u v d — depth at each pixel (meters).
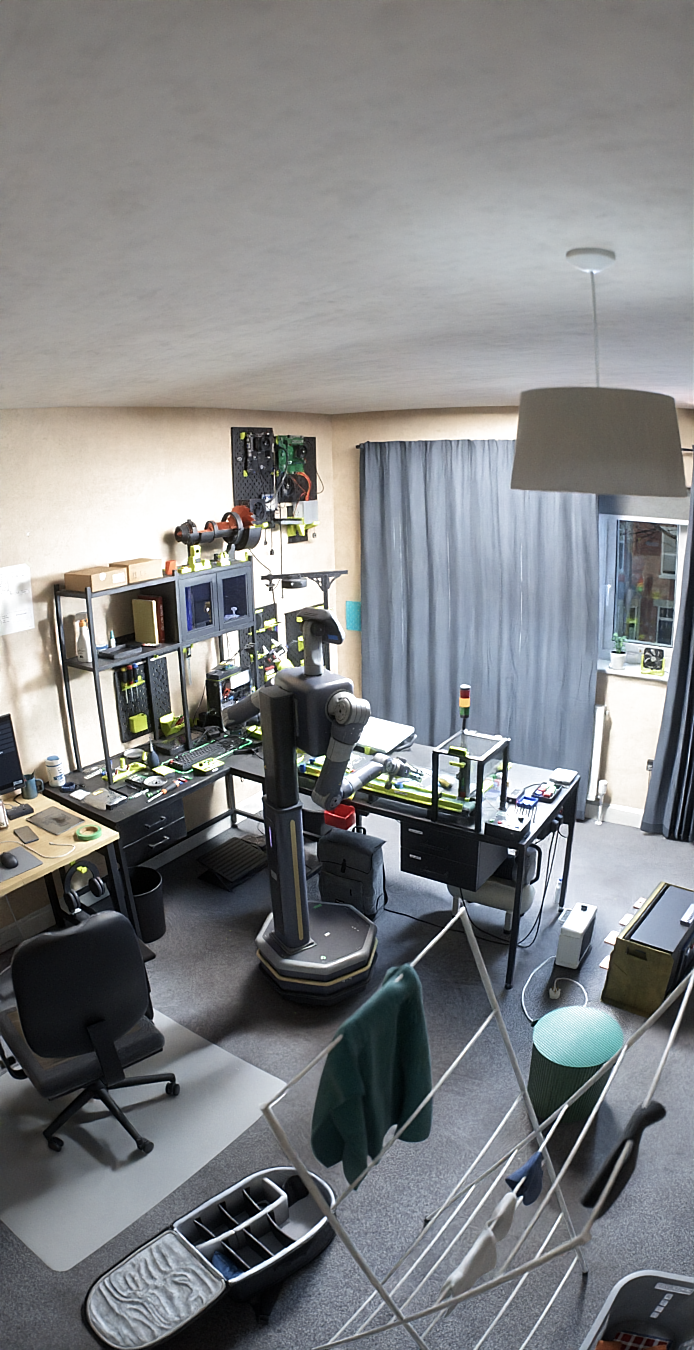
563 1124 2.061
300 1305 1.375
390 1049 1.119
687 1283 1.130
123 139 0.569
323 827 4.139
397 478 4.450
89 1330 1.174
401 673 4.783
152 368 2.214
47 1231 1.520
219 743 3.681
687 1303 1.120
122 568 3.172
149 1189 1.781
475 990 2.858
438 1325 1.294
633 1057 2.343
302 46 0.426
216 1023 2.661
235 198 0.792
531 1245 1.560
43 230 0.796
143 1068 2.363
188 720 3.593
